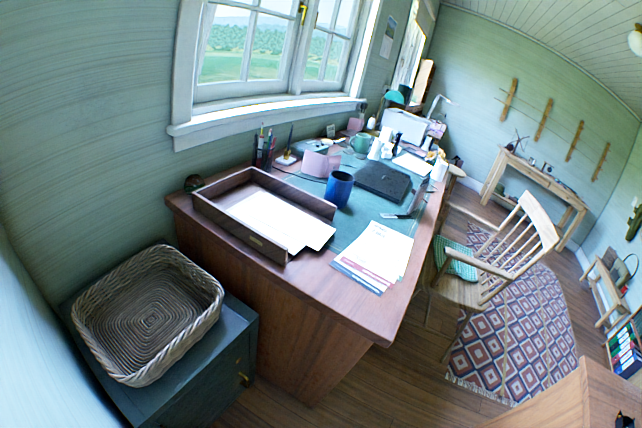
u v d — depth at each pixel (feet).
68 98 1.145
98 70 1.244
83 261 1.824
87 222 1.750
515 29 6.751
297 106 3.544
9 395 0.245
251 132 3.228
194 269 2.064
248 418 2.843
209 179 2.800
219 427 2.632
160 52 1.615
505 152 8.655
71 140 1.330
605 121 5.773
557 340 4.444
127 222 2.179
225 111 2.696
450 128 11.147
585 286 6.835
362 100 5.509
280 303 2.171
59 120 1.162
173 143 2.255
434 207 3.319
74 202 1.562
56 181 1.339
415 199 2.869
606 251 5.832
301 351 2.394
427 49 9.622
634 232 4.468
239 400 3.036
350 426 2.956
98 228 1.884
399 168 4.208
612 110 5.223
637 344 2.514
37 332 0.828
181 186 2.643
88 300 1.566
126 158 1.881
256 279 2.198
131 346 1.576
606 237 6.666
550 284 6.474
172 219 2.734
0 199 0.898
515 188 10.394
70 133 1.296
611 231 6.343
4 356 0.346
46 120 1.061
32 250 1.277
